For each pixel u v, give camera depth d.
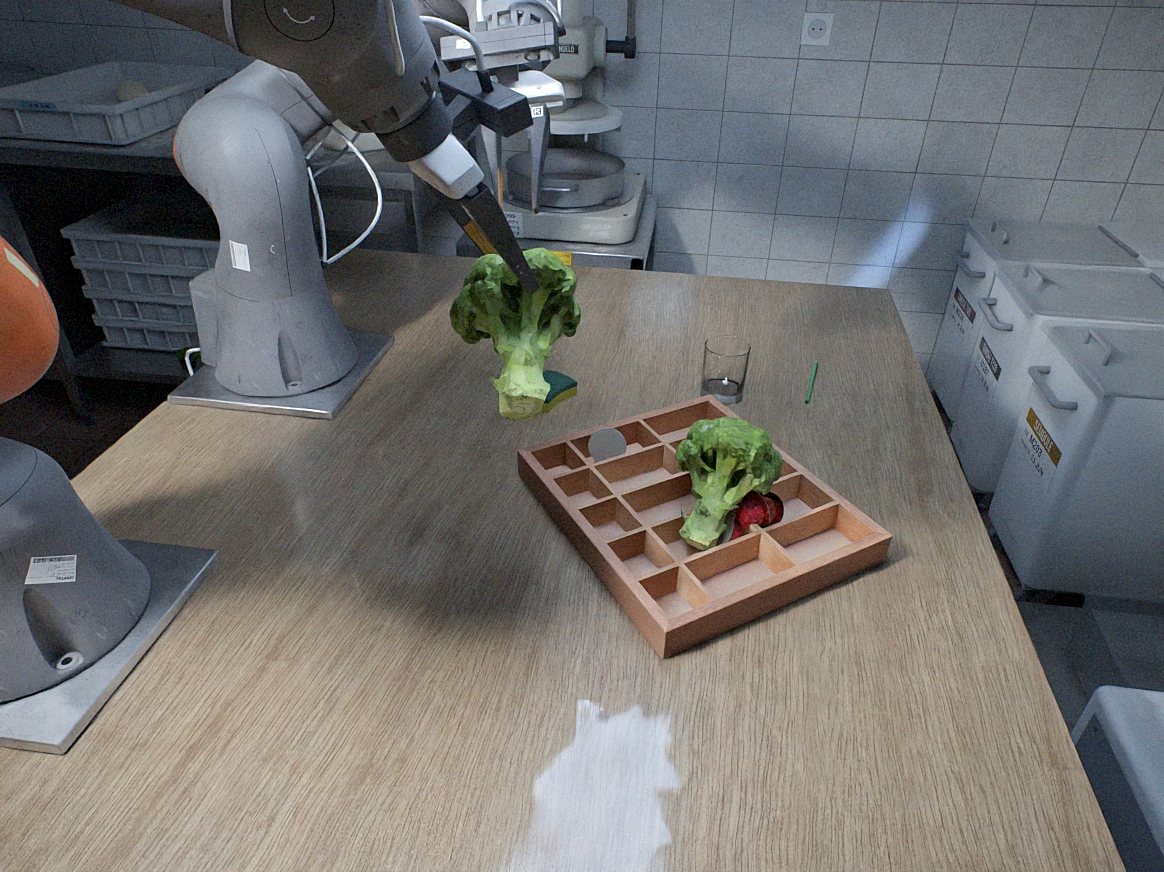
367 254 1.913
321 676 0.871
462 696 0.853
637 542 1.025
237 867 0.700
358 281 1.776
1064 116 2.322
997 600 0.991
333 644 0.909
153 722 0.820
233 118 1.137
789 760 0.798
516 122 0.672
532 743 0.807
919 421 1.336
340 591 0.979
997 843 0.733
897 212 2.528
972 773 0.791
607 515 1.085
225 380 1.338
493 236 0.720
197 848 0.713
